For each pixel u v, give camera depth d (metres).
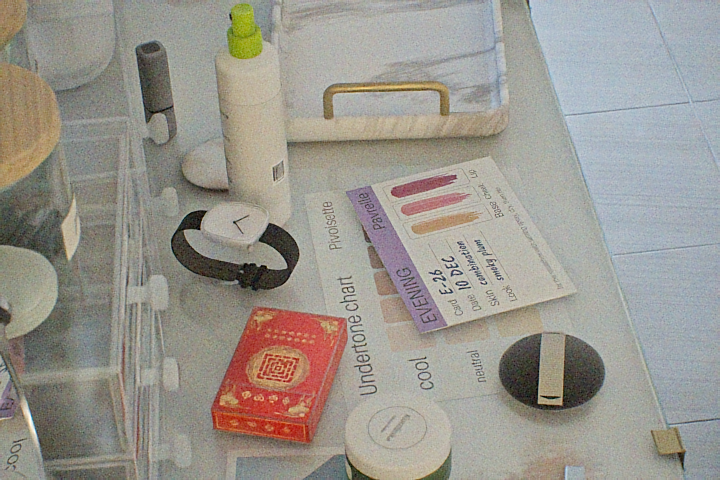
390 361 1.139
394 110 1.313
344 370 1.135
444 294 1.172
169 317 1.178
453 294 1.171
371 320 1.168
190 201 1.266
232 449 1.089
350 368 1.136
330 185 1.272
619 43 2.726
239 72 1.142
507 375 1.101
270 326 1.131
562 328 1.155
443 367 1.133
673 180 2.481
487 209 1.233
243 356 1.112
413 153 1.295
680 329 2.263
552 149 1.292
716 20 2.760
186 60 1.393
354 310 1.175
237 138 1.175
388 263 1.196
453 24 1.391
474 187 1.251
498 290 1.172
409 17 1.400
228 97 1.157
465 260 1.195
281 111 1.177
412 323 1.164
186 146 1.312
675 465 1.066
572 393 1.087
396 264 1.195
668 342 2.247
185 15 1.439
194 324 1.172
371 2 1.418
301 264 1.212
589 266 1.198
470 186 1.252
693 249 2.373
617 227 2.413
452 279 1.182
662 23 2.760
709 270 2.342
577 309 1.168
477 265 1.191
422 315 1.158
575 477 1.047
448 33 1.382
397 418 1.044
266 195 1.204
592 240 1.217
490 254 1.199
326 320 1.133
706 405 2.166
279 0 1.398
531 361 1.108
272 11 1.388
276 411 1.077
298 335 1.124
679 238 2.392
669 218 2.422
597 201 2.455
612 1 2.810
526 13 1.421
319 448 1.087
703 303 2.297
